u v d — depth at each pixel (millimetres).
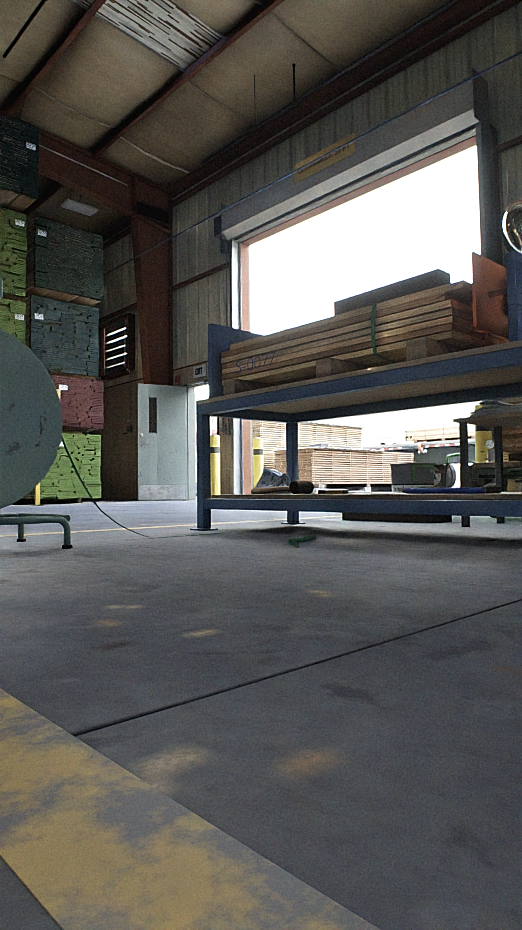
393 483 4135
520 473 3466
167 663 673
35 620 903
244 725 493
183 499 11017
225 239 9977
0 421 1959
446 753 434
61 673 638
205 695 570
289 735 471
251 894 283
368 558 1653
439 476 18544
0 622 890
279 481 2992
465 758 426
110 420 13209
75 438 8914
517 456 3832
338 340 2440
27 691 581
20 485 1996
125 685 597
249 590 1155
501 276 2099
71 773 408
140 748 450
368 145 7749
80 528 3120
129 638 788
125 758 433
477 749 440
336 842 326
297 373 2693
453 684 588
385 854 314
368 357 2377
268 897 280
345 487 13831
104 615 936
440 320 2104
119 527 3172
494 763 417
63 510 6065
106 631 829
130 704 544
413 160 7593
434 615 907
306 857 313
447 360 1948
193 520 3814
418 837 329
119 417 12927
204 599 1065
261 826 343
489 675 613
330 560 1619
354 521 3483
